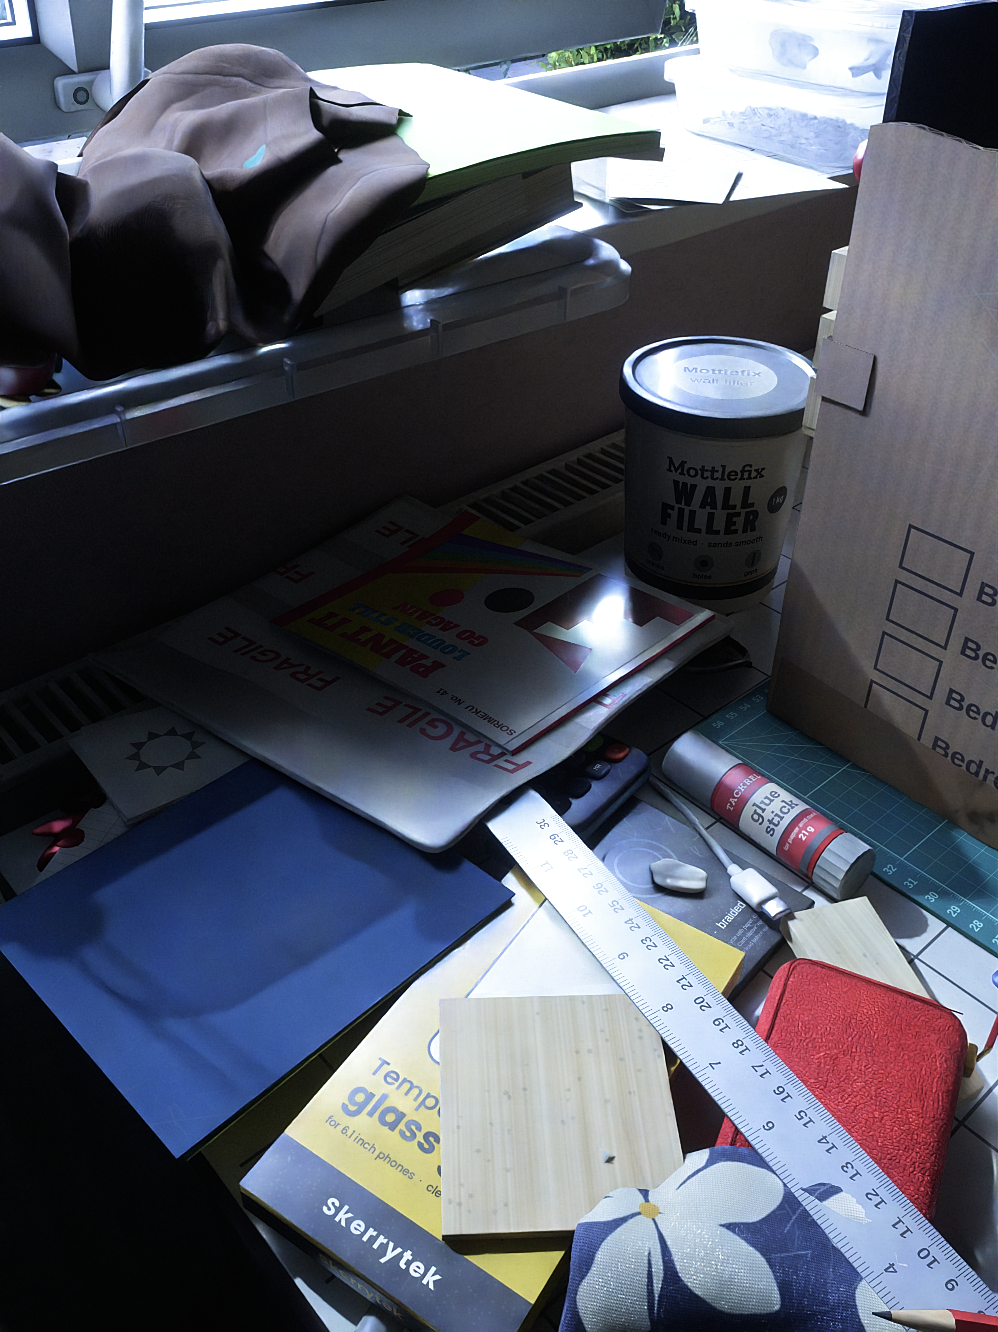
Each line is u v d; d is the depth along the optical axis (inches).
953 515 17.49
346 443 26.54
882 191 16.26
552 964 16.30
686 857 19.10
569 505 28.30
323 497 26.82
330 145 20.28
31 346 17.75
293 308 19.44
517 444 30.40
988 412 16.38
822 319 18.57
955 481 17.23
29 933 16.97
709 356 24.32
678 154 31.92
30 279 17.50
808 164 31.36
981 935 18.00
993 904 18.50
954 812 19.80
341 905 17.11
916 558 18.31
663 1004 15.52
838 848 18.35
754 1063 14.83
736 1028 15.24
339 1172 13.84
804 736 21.76
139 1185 28.79
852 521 18.97
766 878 18.73
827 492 19.12
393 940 16.51
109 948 16.66
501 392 29.12
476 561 25.14
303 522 26.77
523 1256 13.12
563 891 17.07
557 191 24.34
